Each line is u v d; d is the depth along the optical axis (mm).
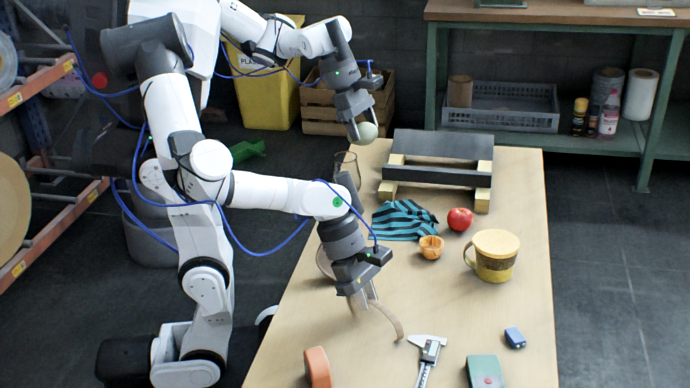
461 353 1314
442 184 1782
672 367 2264
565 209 3116
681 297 2564
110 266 2871
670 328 2423
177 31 1230
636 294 2589
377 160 2002
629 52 3636
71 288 2752
